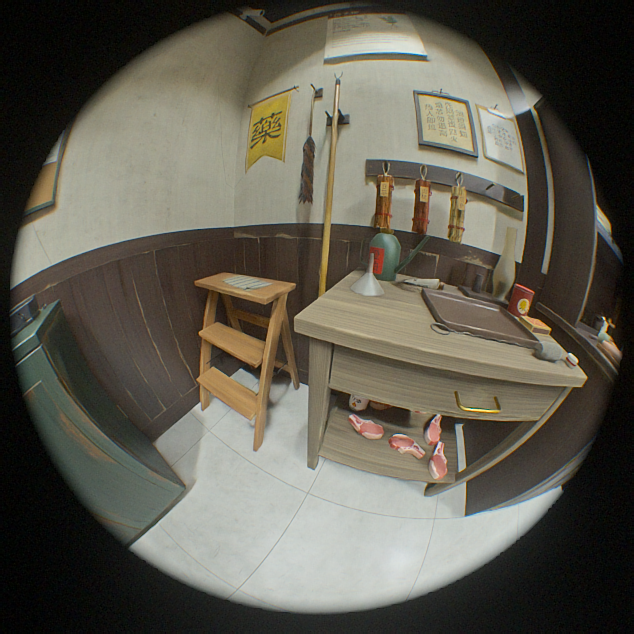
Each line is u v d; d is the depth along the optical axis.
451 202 0.402
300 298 0.855
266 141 0.581
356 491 0.473
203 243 0.726
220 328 0.785
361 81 0.328
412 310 0.305
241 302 1.055
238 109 0.531
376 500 0.419
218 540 0.178
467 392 0.198
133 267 0.432
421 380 0.227
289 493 0.462
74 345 0.180
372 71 0.278
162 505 0.186
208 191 0.649
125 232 0.361
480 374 0.166
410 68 0.202
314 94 0.394
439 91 0.227
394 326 0.247
